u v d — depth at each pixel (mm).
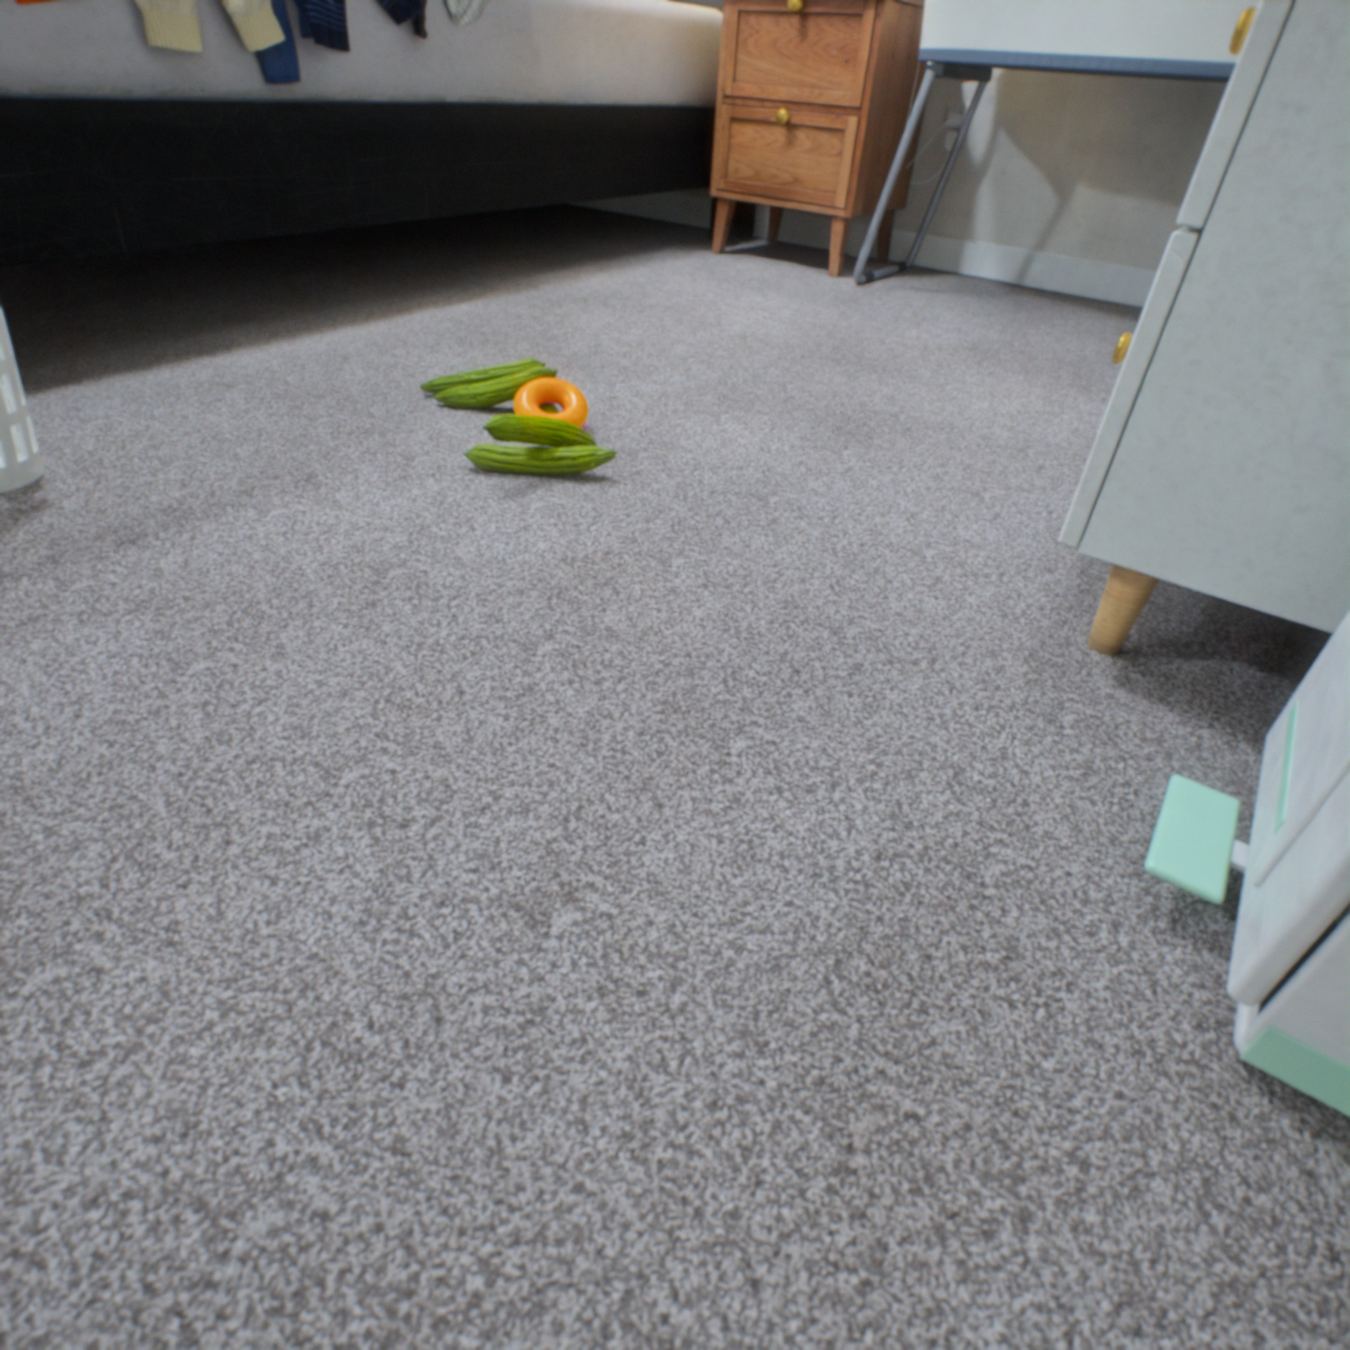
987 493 1088
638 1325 350
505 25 1694
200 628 738
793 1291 363
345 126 1435
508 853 553
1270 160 534
